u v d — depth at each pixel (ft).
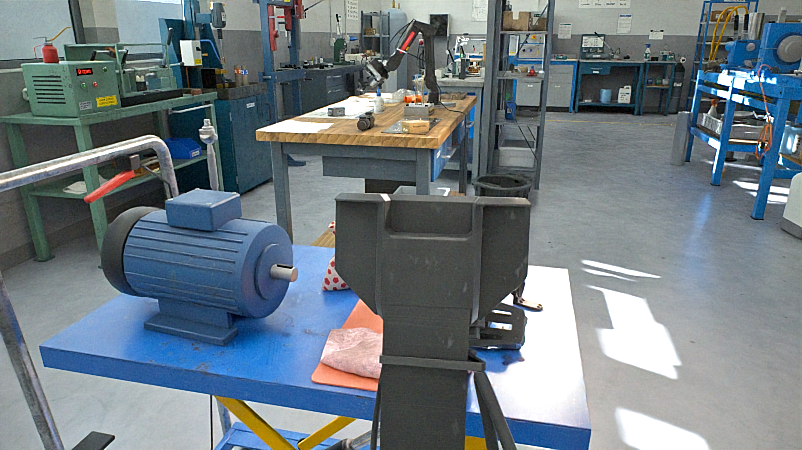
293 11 17.800
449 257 0.793
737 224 12.069
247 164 14.210
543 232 11.546
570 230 11.669
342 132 6.933
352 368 2.456
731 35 28.615
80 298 8.569
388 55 30.630
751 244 10.890
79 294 8.703
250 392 2.496
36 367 6.756
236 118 13.480
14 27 9.816
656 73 30.065
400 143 6.675
